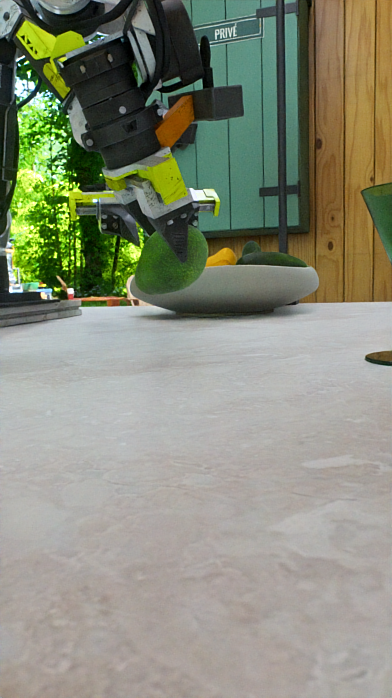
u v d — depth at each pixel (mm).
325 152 1668
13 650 101
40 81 855
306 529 145
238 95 478
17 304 842
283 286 848
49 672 95
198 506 162
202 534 144
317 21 1625
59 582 124
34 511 162
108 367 423
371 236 1659
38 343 602
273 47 1447
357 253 1678
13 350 548
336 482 177
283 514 155
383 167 1623
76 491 177
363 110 1619
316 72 1645
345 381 338
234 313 909
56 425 258
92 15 481
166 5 461
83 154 18219
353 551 133
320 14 1620
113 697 89
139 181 474
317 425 243
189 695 89
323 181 1681
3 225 880
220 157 1530
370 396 296
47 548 140
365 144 1630
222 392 319
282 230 1159
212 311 898
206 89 479
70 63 466
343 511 155
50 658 99
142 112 486
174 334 648
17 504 168
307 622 107
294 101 1449
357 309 964
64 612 112
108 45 461
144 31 455
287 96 1452
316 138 1670
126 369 410
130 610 112
